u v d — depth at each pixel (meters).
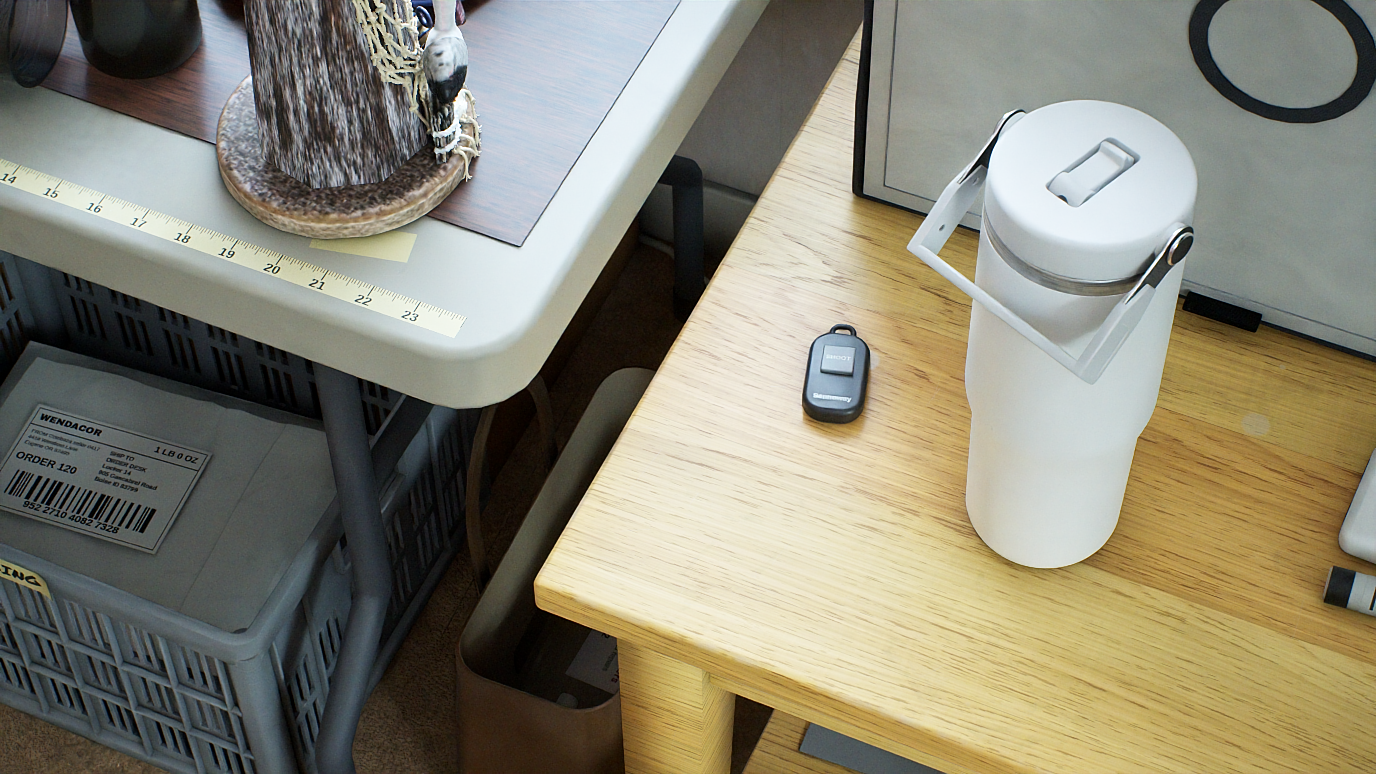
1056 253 1.111
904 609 1.291
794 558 1.310
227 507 2.008
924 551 1.312
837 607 1.292
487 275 1.295
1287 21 1.229
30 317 2.174
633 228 2.262
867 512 1.327
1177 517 1.323
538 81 1.376
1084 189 1.122
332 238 1.309
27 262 2.119
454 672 2.027
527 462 2.151
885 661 1.272
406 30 1.277
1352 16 1.210
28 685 1.974
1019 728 1.248
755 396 1.374
